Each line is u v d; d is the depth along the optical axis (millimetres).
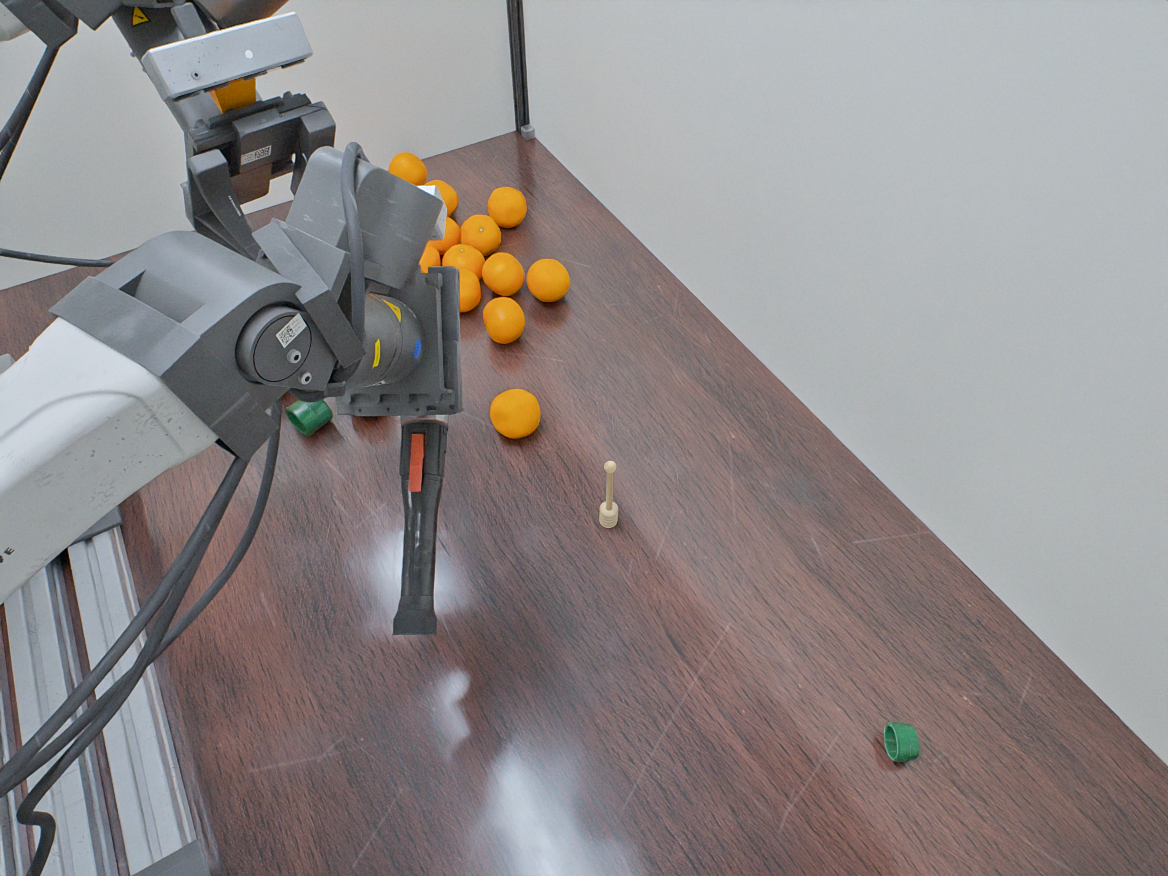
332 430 921
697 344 1010
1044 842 645
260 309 323
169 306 316
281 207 1198
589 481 874
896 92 644
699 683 730
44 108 954
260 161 514
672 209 1029
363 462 891
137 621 318
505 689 726
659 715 711
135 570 805
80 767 649
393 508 852
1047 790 670
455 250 1053
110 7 456
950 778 677
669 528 836
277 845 644
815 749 692
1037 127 552
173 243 333
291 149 523
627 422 928
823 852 641
